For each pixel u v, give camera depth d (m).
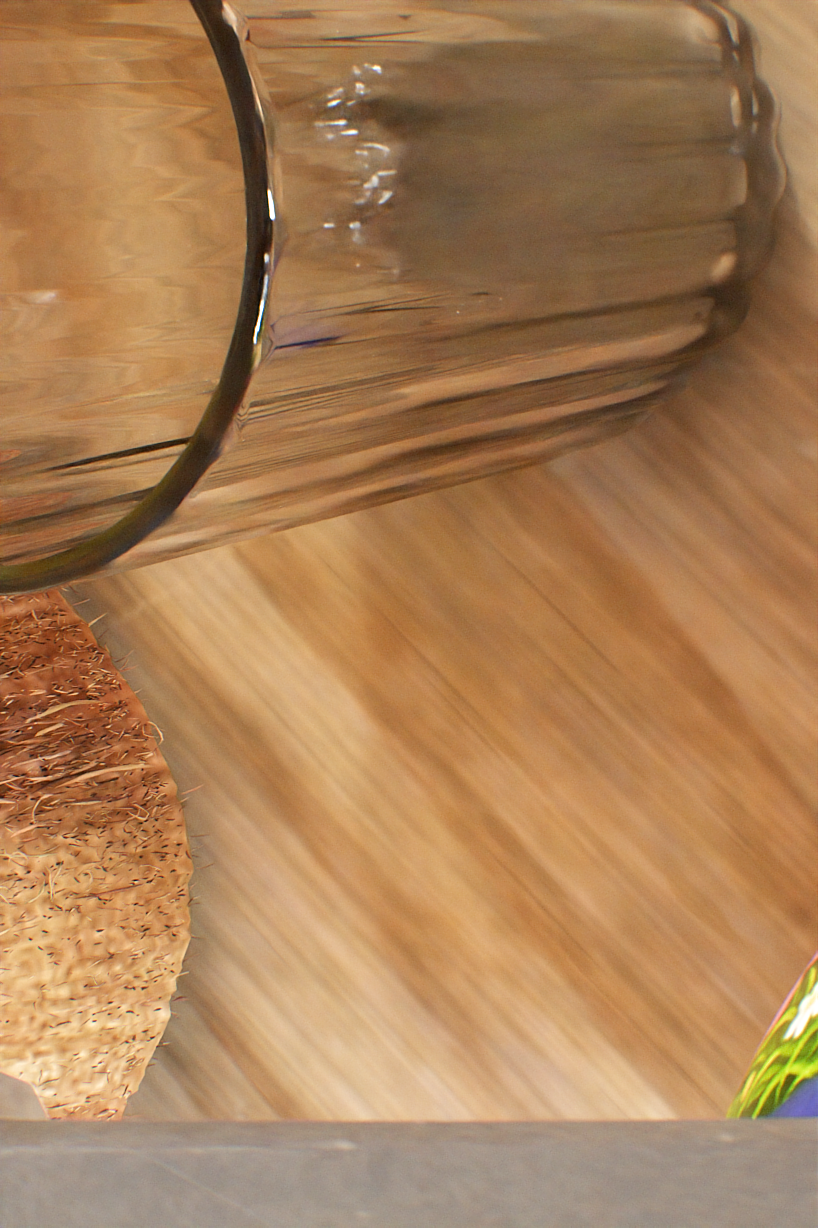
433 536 0.364
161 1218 0.058
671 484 0.346
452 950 0.371
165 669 0.388
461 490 0.361
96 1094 0.378
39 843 0.367
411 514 0.365
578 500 0.353
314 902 0.381
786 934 0.347
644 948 0.357
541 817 0.362
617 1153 0.061
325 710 0.376
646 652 0.351
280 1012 0.386
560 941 0.363
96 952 0.372
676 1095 0.358
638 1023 0.359
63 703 0.375
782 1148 0.061
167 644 0.387
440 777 0.369
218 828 0.387
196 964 0.392
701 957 0.354
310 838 0.380
